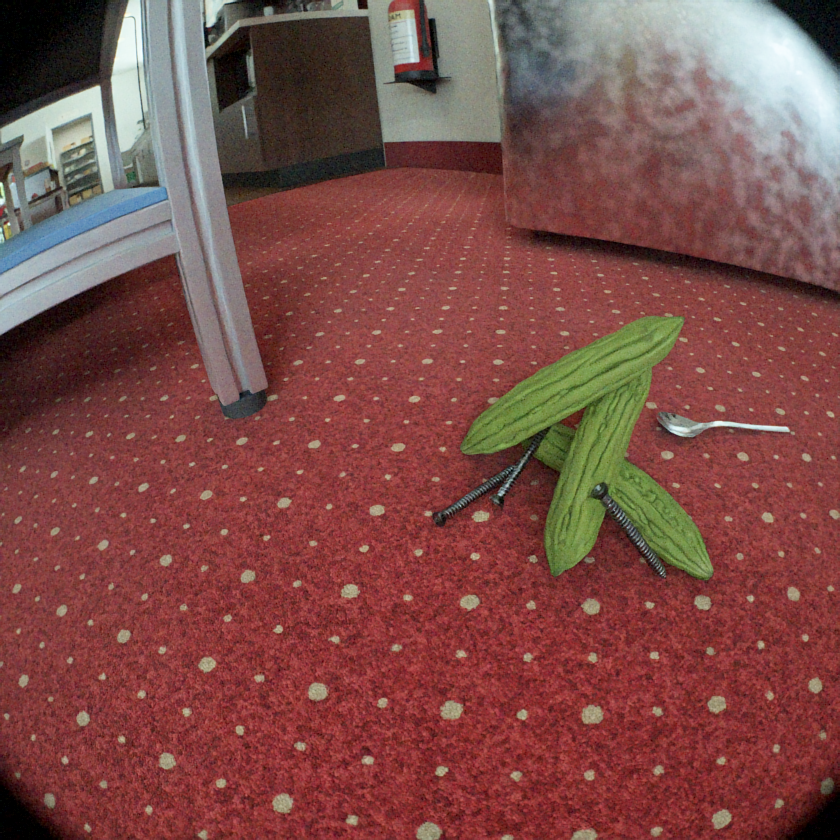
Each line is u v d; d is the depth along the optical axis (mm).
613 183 691
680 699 215
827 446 358
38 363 707
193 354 617
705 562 265
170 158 323
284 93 1798
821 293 674
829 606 233
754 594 259
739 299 638
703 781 171
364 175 1998
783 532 293
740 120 517
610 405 317
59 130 8626
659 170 637
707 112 538
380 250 907
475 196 1318
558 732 215
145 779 190
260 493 386
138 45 5124
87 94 6282
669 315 593
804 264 596
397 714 234
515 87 678
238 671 257
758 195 574
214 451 437
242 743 218
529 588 294
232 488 393
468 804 188
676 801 167
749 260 642
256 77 1684
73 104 6206
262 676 255
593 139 664
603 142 658
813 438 370
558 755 204
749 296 649
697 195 628
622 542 314
